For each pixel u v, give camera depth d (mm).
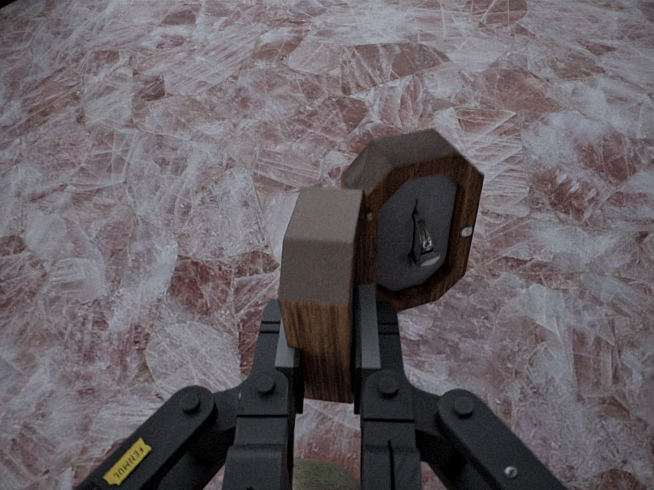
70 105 415
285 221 332
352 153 362
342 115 385
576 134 363
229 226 332
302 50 434
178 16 481
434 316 289
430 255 156
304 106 393
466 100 388
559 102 383
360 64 419
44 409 268
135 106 407
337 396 142
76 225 340
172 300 304
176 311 299
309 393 143
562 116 374
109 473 95
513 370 268
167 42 456
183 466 117
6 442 258
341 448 251
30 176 371
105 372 280
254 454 95
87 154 379
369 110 386
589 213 322
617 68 405
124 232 334
